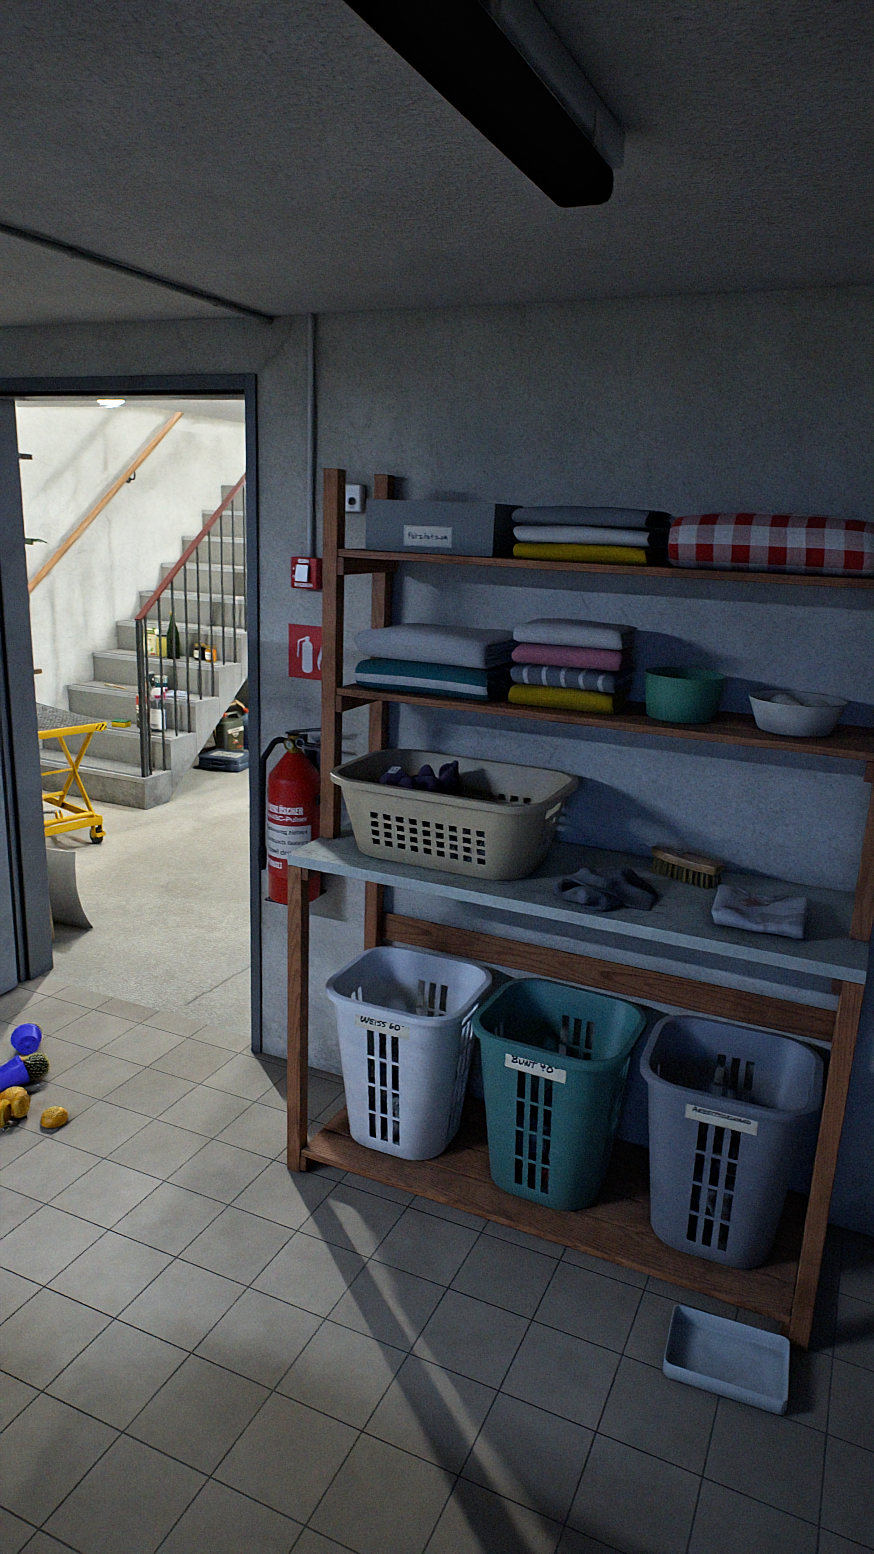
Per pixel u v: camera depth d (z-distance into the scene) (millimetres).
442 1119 2542
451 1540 1699
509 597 2496
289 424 2648
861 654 2187
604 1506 1767
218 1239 2362
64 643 6222
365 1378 2002
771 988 2435
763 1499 1794
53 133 1380
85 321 2805
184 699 5967
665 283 2078
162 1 1007
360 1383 1991
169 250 1979
